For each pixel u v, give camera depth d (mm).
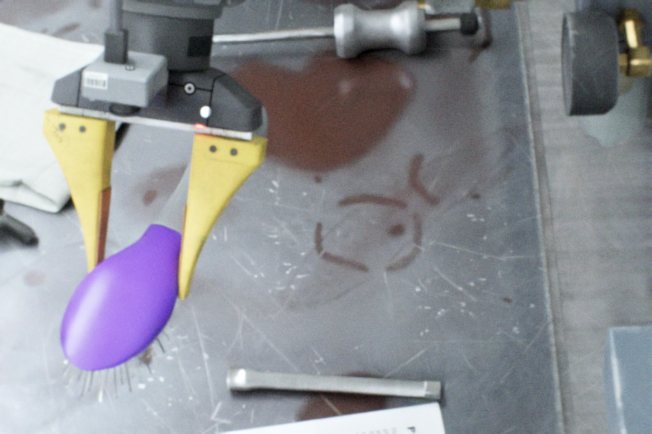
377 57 1340
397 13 1318
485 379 1116
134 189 1258
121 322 883
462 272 1181
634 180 1311
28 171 1249
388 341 1144
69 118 900
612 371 391
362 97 1309
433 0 868
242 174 890
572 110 823
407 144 1271
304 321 1160
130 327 882
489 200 1227
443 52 1340
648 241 1267
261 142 893
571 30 812
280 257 1202
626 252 1261
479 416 1096
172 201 953
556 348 1152
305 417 1104
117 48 821
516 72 1318
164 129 1300
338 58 1342
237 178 890
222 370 1136
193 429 1104
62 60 1353
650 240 1267
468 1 868
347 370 1129
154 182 1261
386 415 1101
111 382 1135
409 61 1335
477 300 1163
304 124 1293
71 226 1236
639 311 1221
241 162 887
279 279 1188
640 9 852
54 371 1144
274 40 1332
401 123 1287
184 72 880
